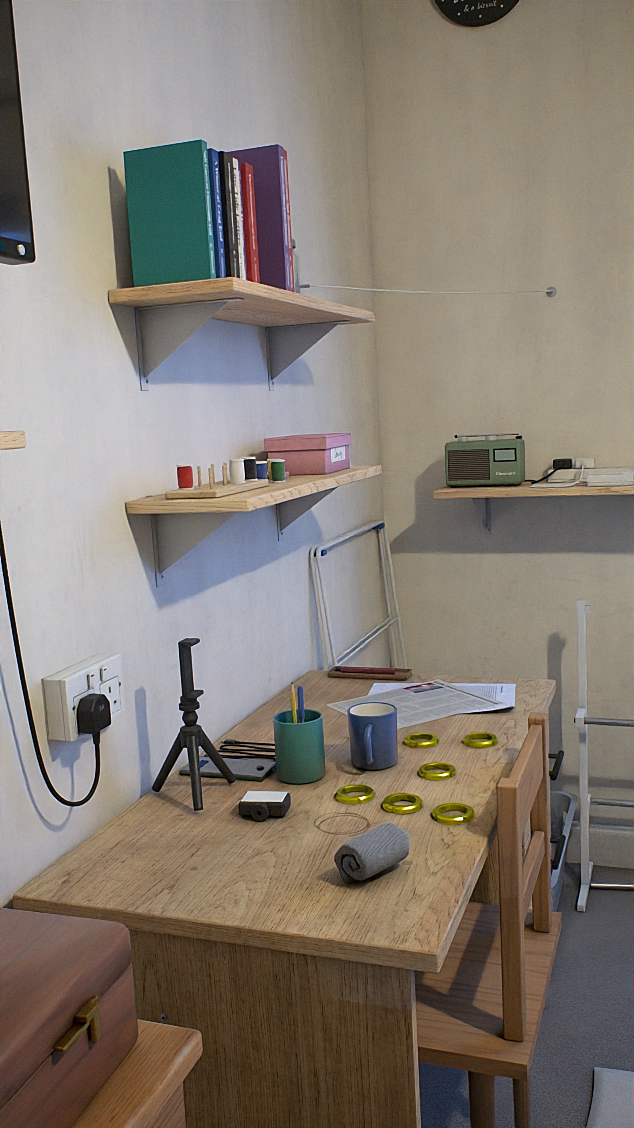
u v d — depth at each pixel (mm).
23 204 1196
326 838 1383
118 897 1245
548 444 2731
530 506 2774
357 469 2044
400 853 1260
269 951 1163
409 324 2807
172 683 1705
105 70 1506
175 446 1715
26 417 1324
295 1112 1187
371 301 2805
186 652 1519
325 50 2441
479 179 2682
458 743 1739
